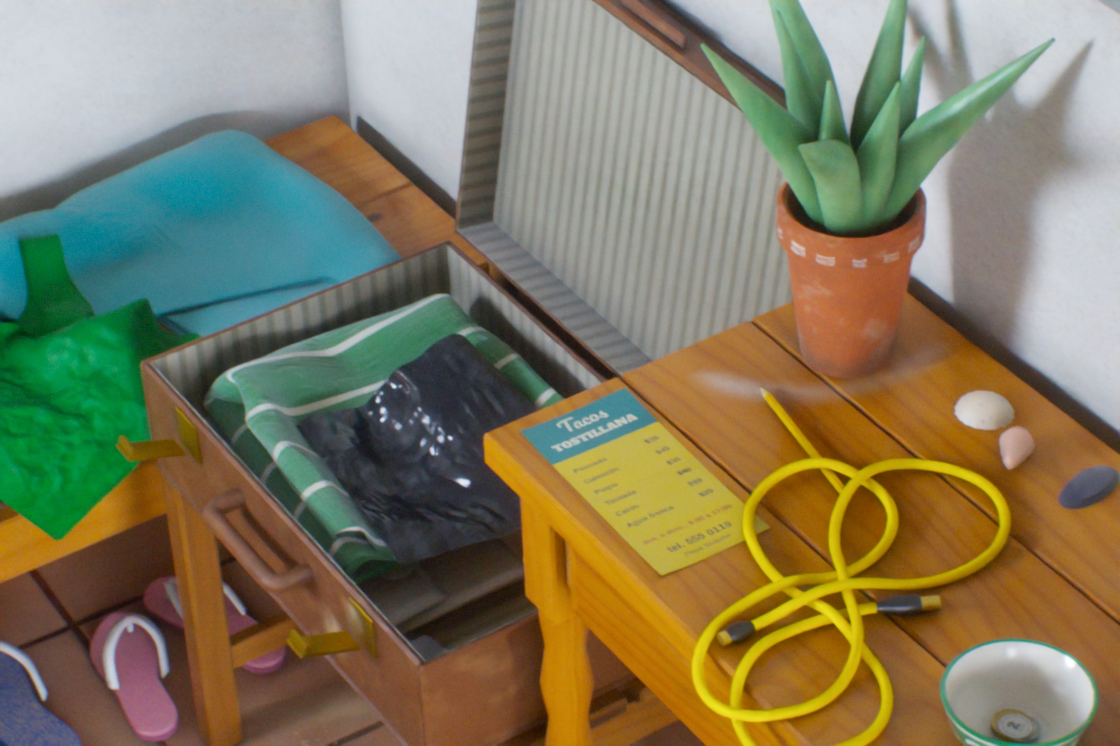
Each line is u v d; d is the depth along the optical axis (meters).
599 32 2.806
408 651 2.550
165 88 3.268
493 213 3.048
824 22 2.506
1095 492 2.274
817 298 2.353
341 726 3.238
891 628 2.168
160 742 3.229
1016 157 2.340
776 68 2.599
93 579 3.442
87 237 3.146
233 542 2.711
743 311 2.712
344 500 2.733
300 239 3.158
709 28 2.672
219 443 2.783
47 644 3.355
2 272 3.098
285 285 3.101
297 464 2.765
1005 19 2.286
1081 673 2.064
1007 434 2.313
